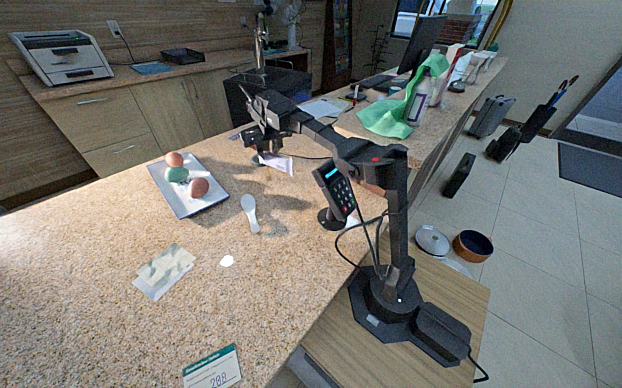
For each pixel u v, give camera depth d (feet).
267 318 1.551
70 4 5.127
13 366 1.301
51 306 1.547
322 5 10.732
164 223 2.129
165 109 6.181
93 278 1.706
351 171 1.250
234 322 1.523
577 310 4.587
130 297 1.615
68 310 1.533
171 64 6.303
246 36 8.608
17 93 5.143
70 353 1.358
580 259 5.528
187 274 1.762
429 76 2.233
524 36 9.557
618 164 9.006
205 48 7.645
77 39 4.520
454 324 1.688
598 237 6.089
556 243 5.870
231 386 1.277
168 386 1.265
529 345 4.075
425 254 2.348
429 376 1.587
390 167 1.156
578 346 4.098
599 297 4.816
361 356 1.657
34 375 1.275
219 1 7.365
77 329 1.452
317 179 1.881
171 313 1.548
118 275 1.732
